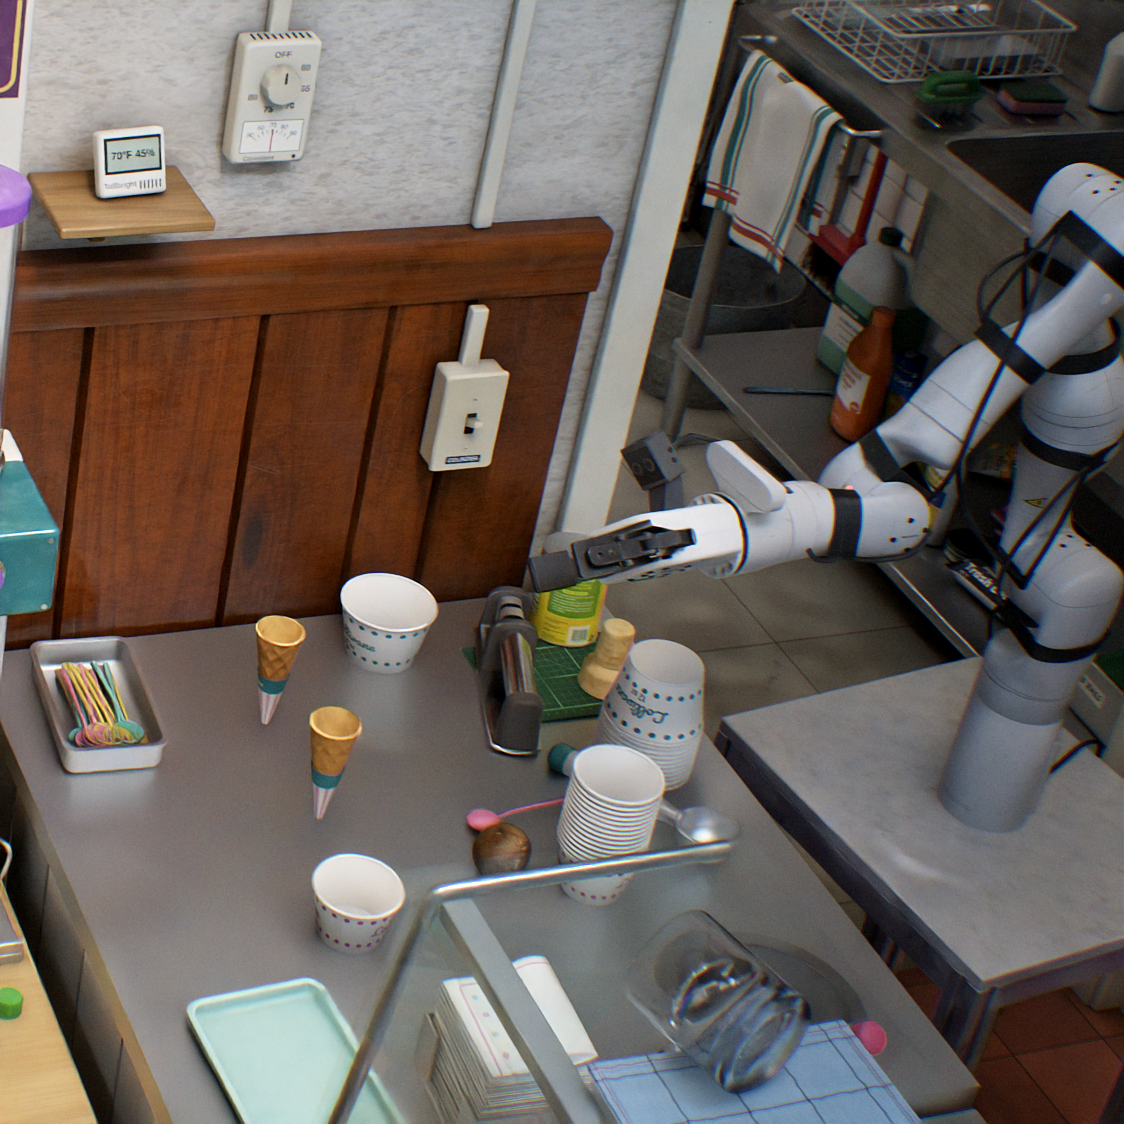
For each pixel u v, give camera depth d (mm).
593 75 2512
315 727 2329
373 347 2578
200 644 2672
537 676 2681
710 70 2532
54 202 2319
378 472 2670
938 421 2236
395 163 2494
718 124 5391
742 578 4512
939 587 4144
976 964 2414
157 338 2486
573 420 2747
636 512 4663
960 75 4099
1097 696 3822
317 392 2585
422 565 2761
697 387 4984
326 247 2484
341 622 2732
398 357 2596
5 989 2325
